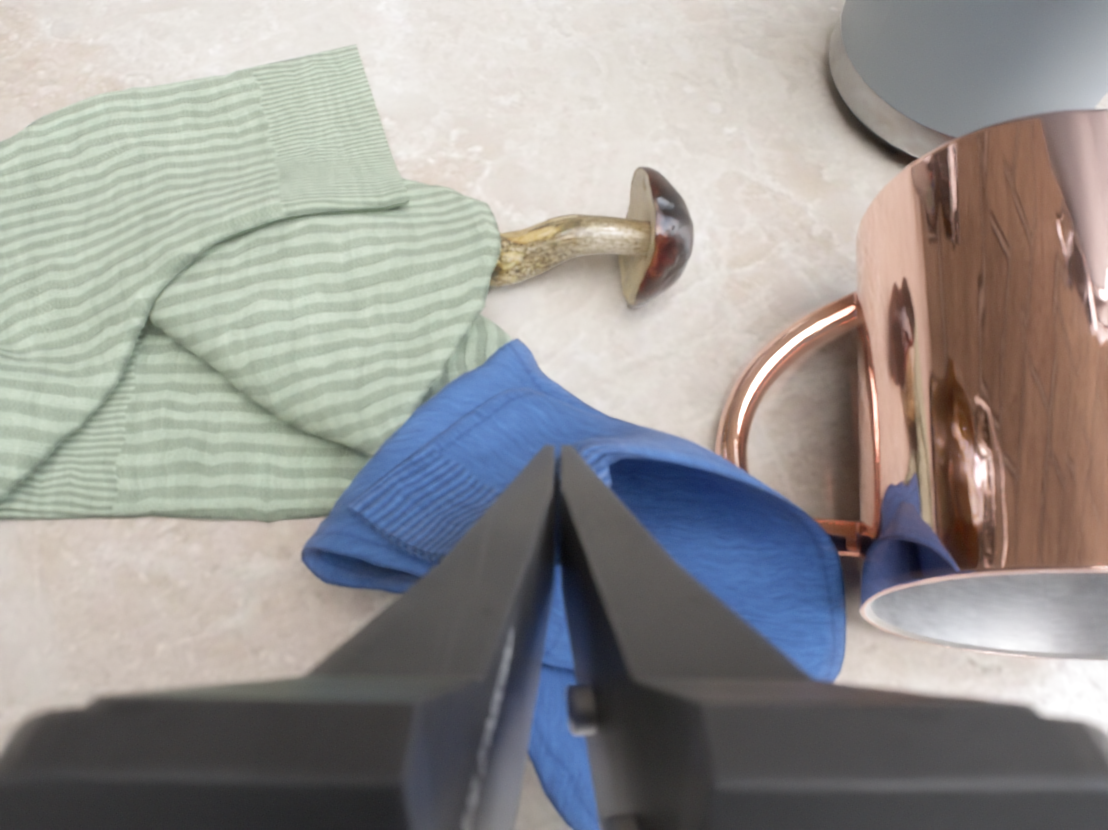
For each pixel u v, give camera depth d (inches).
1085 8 7.19
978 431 5.54
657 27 10.50
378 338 7.68
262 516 7.65
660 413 8.28
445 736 2.34
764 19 10.61
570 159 9.58
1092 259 5.59
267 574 7.53
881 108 9.13
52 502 7.58
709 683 2.62
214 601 7.42
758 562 7.22
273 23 10.38
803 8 10.72
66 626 7.30
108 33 10.27
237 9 10.48
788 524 6.82
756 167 9.60
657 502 7.51
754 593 7.13
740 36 10.47
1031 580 7.47
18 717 6.97
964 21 7.76
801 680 2.75
